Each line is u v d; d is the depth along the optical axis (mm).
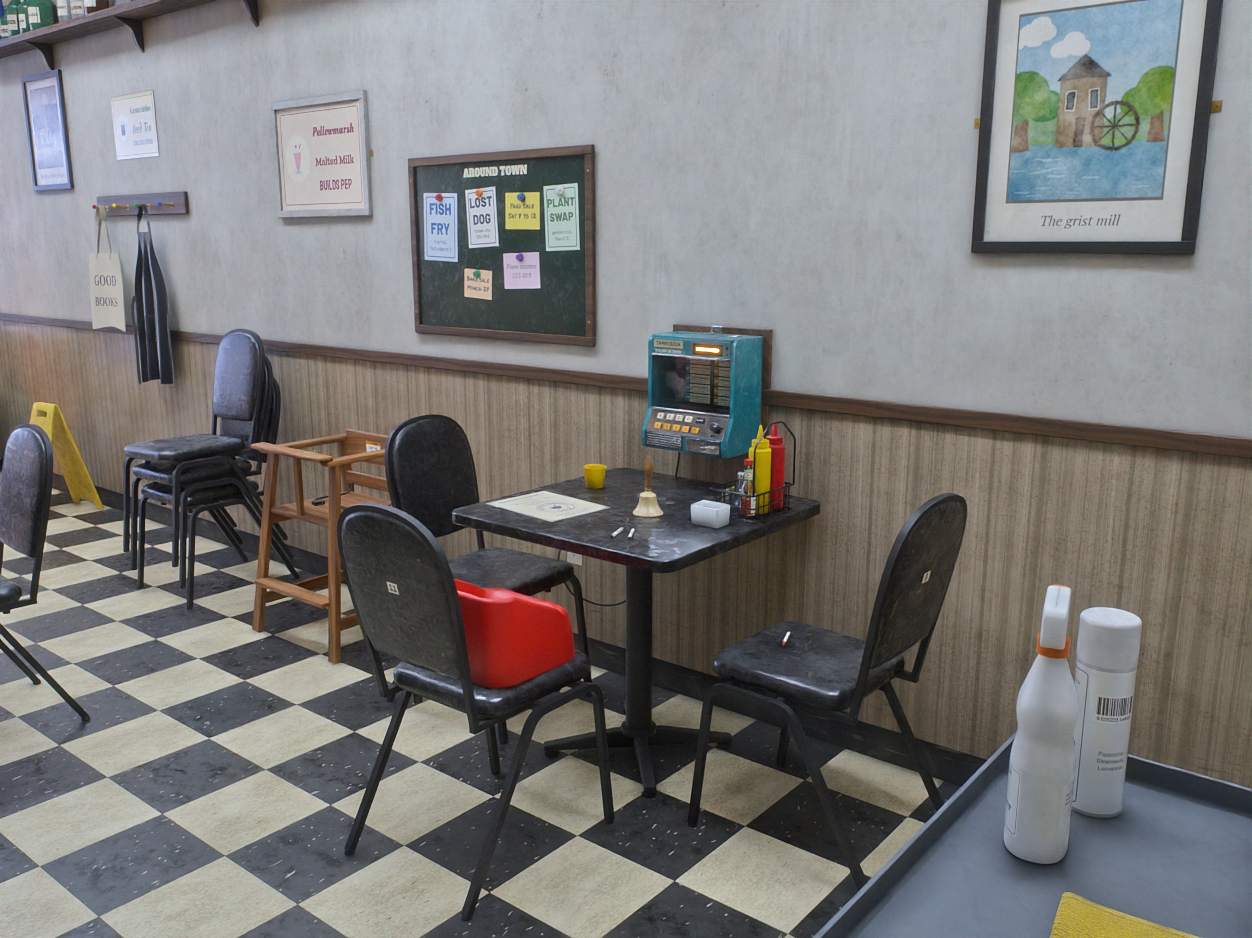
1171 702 2501
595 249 3396
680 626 3427
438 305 3907
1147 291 2391
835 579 3029
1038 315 2551
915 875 1105
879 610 2256
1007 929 1018
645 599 2955
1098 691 1188
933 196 2667
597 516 2819
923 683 2906
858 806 2784
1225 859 1133
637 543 2565
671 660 3475
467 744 3129
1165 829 1191
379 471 4309
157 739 3161
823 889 2427
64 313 5916
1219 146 2255
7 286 6345
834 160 2821
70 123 5503
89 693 3484
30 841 2622
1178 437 2385
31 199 5943
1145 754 2559
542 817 2731
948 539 2401
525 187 3534
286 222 4439
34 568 3160
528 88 3464
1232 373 2310
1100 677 1184
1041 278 2533
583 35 3285
